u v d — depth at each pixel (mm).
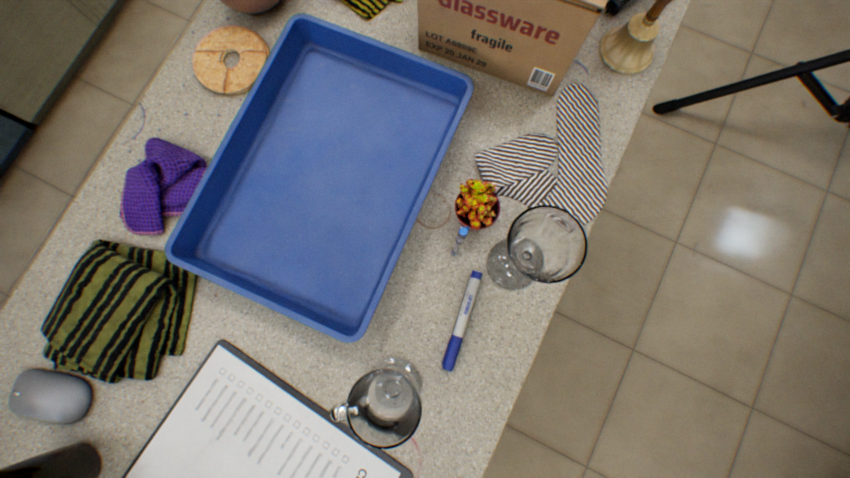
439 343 549
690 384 1304
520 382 538
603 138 596
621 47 591
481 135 601
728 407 1289
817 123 1450
